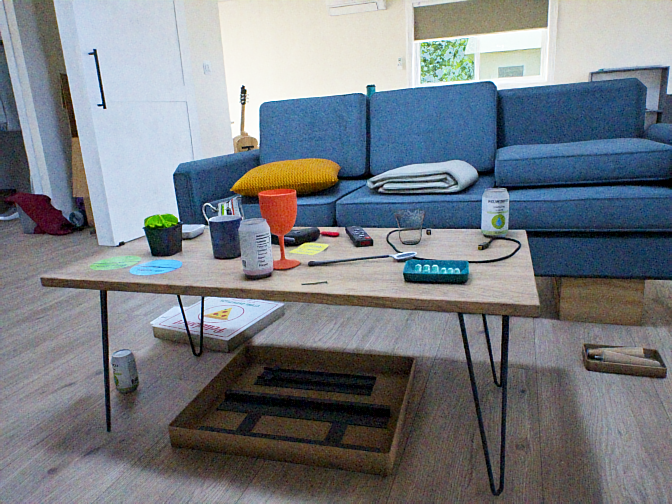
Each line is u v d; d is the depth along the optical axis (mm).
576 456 1161
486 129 2214
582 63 6305
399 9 6832
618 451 1169
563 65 6378
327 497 1081
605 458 1149
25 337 1998
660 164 1675
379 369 1575
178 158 3945
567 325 1828
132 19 3427
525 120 2302
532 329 1812
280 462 1198
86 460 1245
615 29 6099
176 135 3911
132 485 1150
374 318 1986
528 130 2309
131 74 3437
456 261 1067
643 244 1639
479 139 2220
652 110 6052
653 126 2181
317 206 1974
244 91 5281
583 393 1405
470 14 6603
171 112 3845
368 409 1358
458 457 1180
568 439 1220
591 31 6184
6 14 3715
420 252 1220
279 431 1308
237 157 2478
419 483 1106
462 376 1528
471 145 2232
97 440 1321
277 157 2553
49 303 2367
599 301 1807
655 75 6075
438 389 1466
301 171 2036
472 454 1187
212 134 4460
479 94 2217
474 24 6612
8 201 3870
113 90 3281
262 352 1672
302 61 7459
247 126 8029
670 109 6079
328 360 1614
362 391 1465
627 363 1490
